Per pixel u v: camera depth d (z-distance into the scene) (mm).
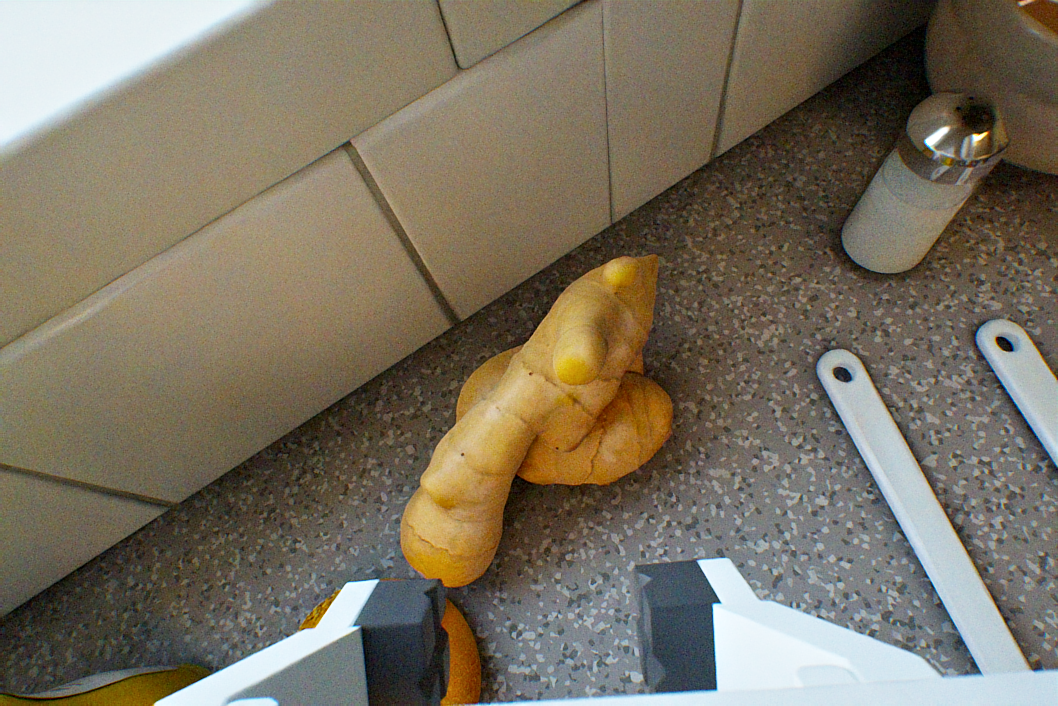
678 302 302
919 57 335
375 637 86
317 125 183
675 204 322
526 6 191
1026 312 278
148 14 152
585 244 320
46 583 285
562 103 229
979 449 261
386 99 189
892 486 251
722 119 302
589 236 316
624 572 261
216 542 289
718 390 284
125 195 167
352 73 176
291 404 284
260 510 292
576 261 317
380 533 281
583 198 286
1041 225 292
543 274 317
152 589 285
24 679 278
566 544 268
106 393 214
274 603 276
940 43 270
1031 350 264
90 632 282
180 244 189
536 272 314
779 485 266
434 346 311
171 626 278
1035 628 235
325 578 277
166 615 280
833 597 248
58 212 160
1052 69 229
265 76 163
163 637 277
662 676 86
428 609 90
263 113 170
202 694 70
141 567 289
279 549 284
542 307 311
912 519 246
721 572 94
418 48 182
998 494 254
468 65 196
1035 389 259
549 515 274
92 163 155
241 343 233
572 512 273
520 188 254
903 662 67
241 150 175
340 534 283
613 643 252
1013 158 267
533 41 200
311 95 174
